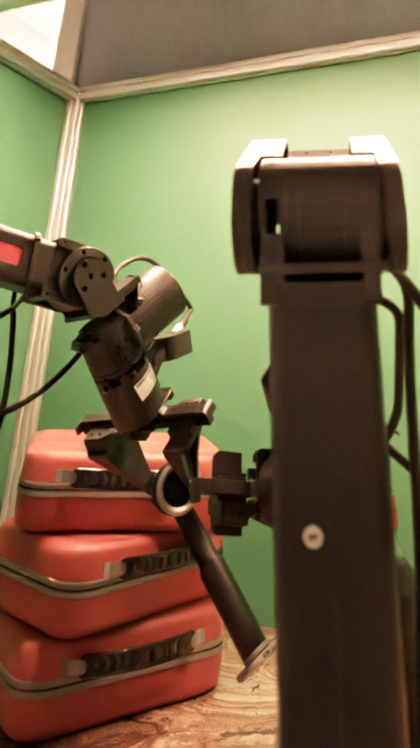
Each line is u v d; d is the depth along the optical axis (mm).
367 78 1238
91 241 1292
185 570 756
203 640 730
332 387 279
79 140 1419
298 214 297
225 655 816
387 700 245
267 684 740
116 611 682
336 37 1357
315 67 1291
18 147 1273
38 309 1233
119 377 634
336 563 259
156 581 725
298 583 259
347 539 261
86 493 732
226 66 1334
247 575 941
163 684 693
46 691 634
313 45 1368
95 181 1355
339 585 257
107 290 641
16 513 724
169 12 1555
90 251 653
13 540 731
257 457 564
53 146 1376
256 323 1102
